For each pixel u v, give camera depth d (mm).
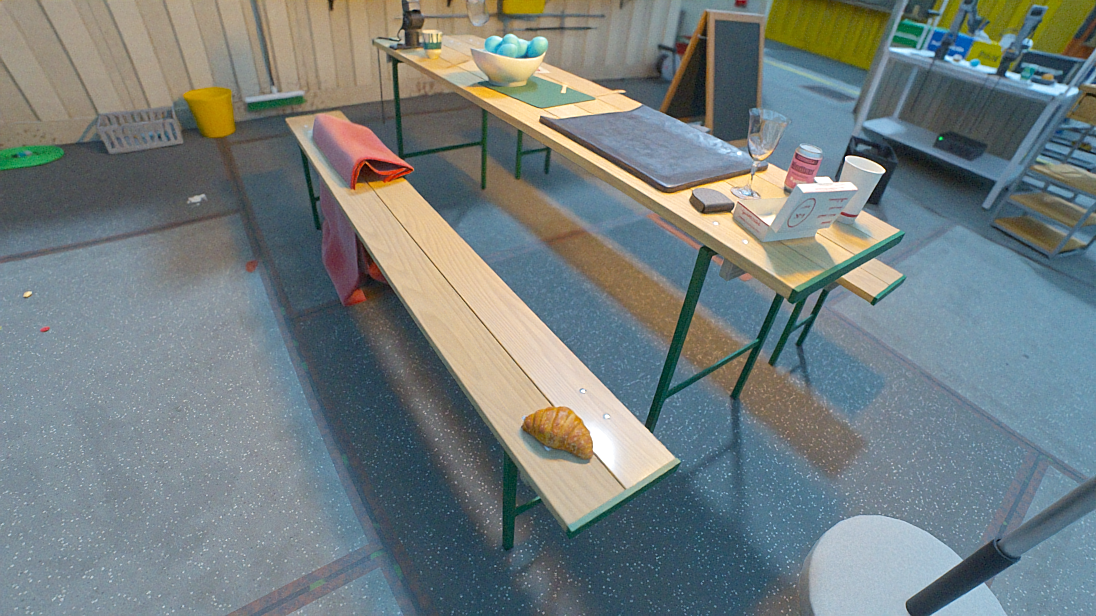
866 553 1199
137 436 1300
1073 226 2817
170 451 1280
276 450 1335
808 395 1743
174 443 1301
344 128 1787
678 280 2224
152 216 2199
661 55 5112
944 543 1315
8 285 1718
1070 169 3036
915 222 3120
